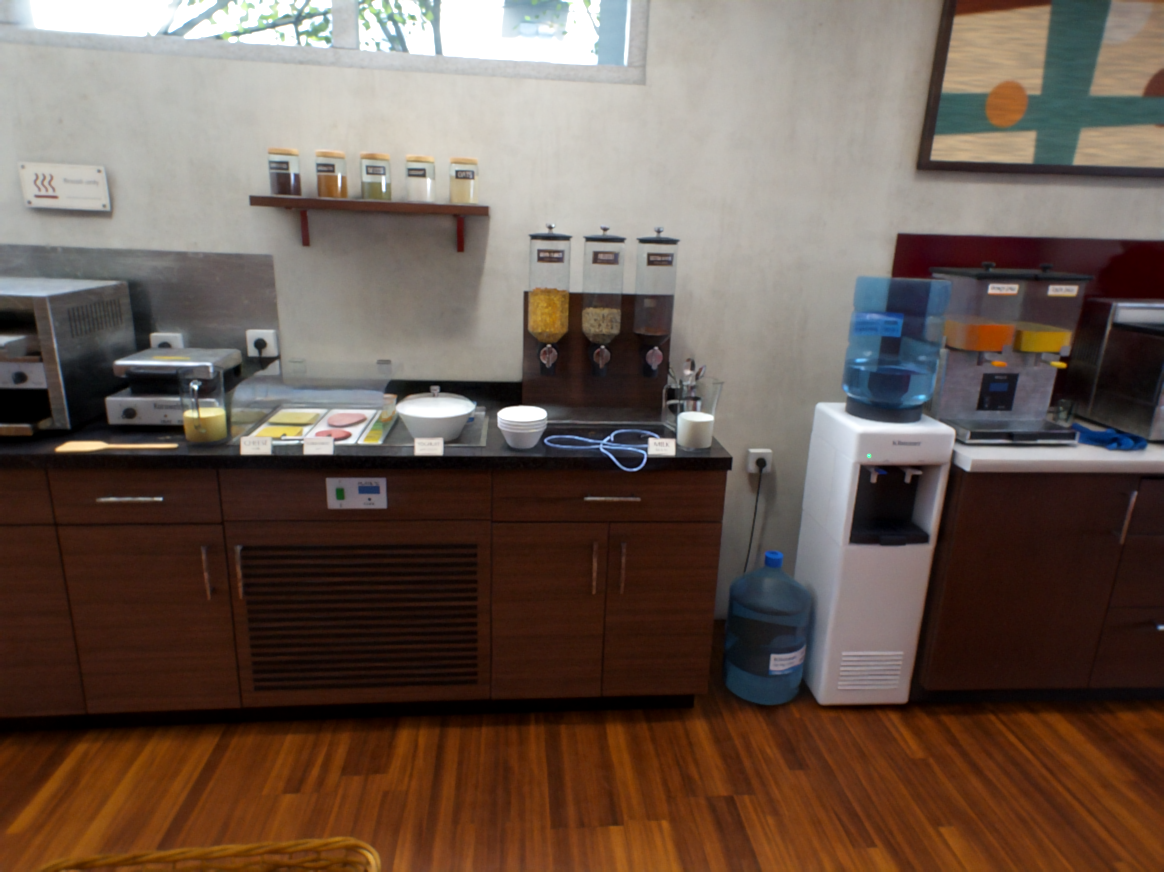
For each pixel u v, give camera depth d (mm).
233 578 2090
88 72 2253
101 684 2141
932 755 2268
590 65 2402
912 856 1905
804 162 2515
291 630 2148
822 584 2418
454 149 2402
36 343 1974
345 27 2306
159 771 2095
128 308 2359
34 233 2362
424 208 2246
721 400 2725
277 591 2110
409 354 2573
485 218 2470
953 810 2060
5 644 2080
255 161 2360
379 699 2241
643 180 2483
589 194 2479
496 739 2257
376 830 1917
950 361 2364
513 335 2588
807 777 2154
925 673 2419
